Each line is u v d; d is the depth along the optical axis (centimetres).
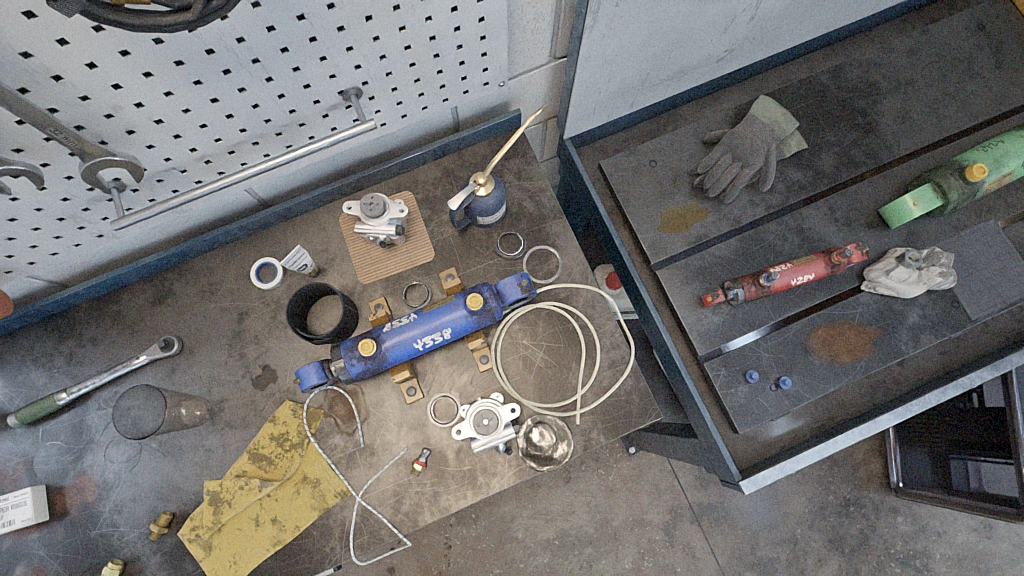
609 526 173.0
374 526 89.7
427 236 100.5
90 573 88.8
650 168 109.4
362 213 91.3
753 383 99.7
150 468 92.3
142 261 95.2
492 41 81.3
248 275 99.6
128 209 86.2
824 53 122.7
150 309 98.5
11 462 92.9
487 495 90.5
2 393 95.5
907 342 100.9
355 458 92.2
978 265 103.8
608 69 91.4
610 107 105.1
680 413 158.4
